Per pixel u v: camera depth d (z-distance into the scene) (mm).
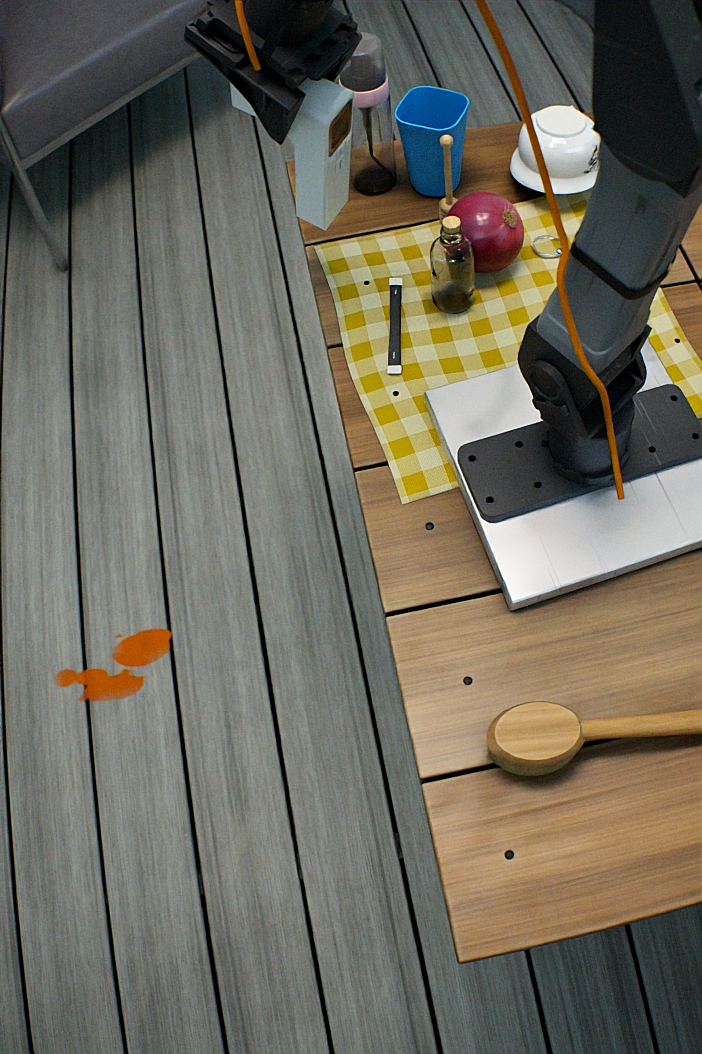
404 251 943
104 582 1642
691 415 791
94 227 2064
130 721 1519
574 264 599
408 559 785
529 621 750
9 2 1731
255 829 1420
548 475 777
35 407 1838
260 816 1429
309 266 947
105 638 1592
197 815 1438
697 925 1284
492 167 993
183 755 1498
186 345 1872
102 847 1426
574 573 745
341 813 1420
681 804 669
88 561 1665
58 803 1463
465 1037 1246
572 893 648
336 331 903
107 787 1470
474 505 781
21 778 1488
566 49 2232
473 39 2277
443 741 711
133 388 1835
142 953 1342
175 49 1818
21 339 1927
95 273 1994
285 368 1822
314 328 1861
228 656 1558
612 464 723
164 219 2051
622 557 747
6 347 1921
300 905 1360
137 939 1352
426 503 808
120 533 1685
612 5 403
